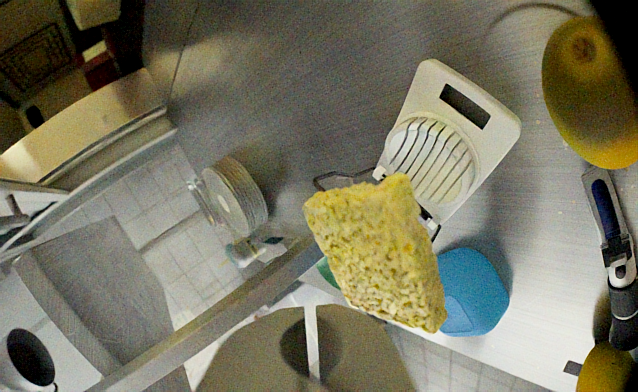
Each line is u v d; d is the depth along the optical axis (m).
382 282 0.123
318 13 0.187
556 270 0.115
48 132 0.619
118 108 0.703
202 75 0.451
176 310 2.050
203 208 0.905
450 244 0.217
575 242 0.093
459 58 0.119
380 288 0.125
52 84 4.360
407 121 0.164
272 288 0.268
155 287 0.766
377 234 0.109
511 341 0.179
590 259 0.082
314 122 0.294
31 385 0.388
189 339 0.237
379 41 0.162
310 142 0.324
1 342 0.395
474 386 1.386
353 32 0.175
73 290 0.239
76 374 1.717
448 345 0.284
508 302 0.170
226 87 0.409
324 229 0.143
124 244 0.710
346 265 0.143
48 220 1.526
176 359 0.233
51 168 0.638
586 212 0.079
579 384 0.069
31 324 1.547
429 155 0.175
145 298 0.549
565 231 0.100
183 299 2.067
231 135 0.510
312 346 1.937
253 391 0.064
